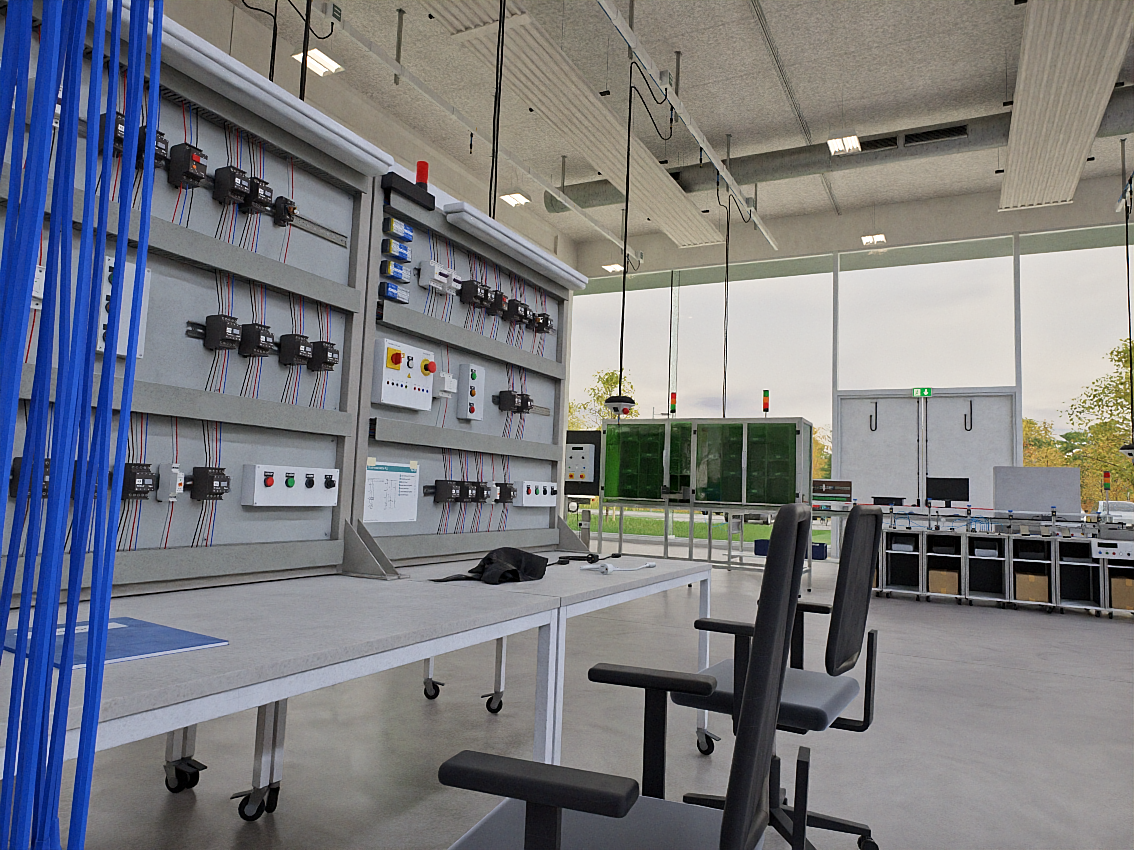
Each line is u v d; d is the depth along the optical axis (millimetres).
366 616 1529
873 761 3010
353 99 11023
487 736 3127
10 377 298
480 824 1221
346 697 3614
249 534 1967
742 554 10865
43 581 312
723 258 15809
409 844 2159
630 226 16183
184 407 1743
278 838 2164
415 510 2568
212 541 1869
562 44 9695
